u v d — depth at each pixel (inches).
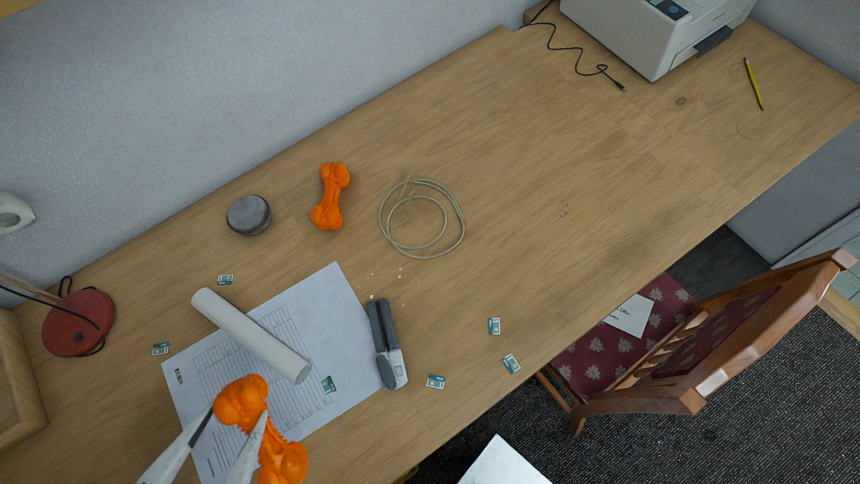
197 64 35.83
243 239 43.54
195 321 40.36
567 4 51.55
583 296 38.98
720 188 42.43
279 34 38.08
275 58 39.49
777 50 48.99
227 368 38.35
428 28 47.31
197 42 34.60
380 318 39.37
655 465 59.22
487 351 37.58
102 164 37.18
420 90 49.88
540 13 53.10
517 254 41.02
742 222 69.69
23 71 29.57
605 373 46.31
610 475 59.10
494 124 47.27
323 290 40.76
